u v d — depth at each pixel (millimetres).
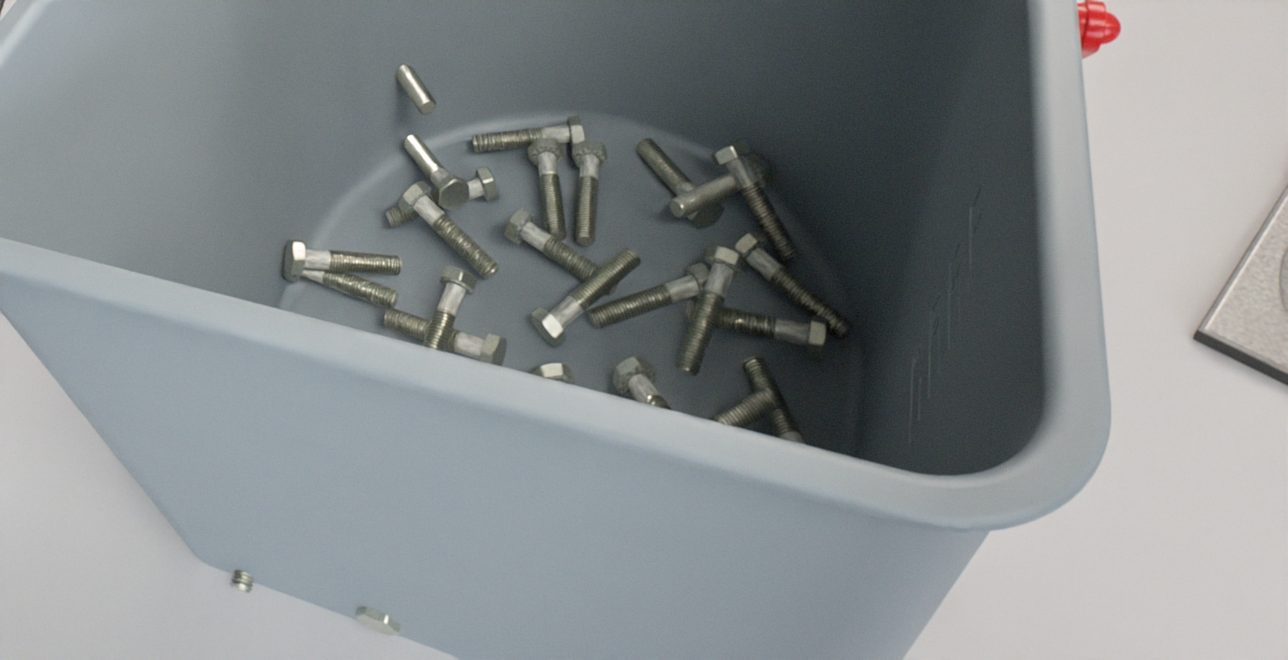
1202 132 568
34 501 548
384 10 594
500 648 427
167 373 345
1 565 528
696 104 598
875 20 467
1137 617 427
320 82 589
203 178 507
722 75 575
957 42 398
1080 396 232
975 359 301
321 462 351
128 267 459
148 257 472
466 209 616
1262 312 491
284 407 329
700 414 511
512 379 259
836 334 515
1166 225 536
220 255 528
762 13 535
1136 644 421
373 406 303
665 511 282
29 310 350
